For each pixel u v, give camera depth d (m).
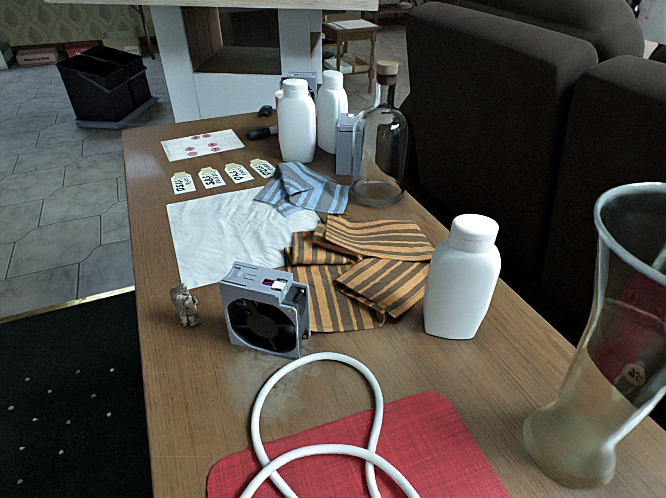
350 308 0.525
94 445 1.143
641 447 0.393
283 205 0.698
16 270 1.690
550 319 0.984
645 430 0.406
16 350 1.385
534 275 1.394
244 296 0.425
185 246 0.620
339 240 0.593
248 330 0.482
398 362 0.465
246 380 0.445
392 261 0.577
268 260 0.597
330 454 0.384
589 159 0.732
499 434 0.402
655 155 0.619
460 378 0.450
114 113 2.719
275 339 0.484
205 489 0.361
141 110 2.908
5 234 1.876
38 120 2.884
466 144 1.056
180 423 0.407
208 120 0.994
